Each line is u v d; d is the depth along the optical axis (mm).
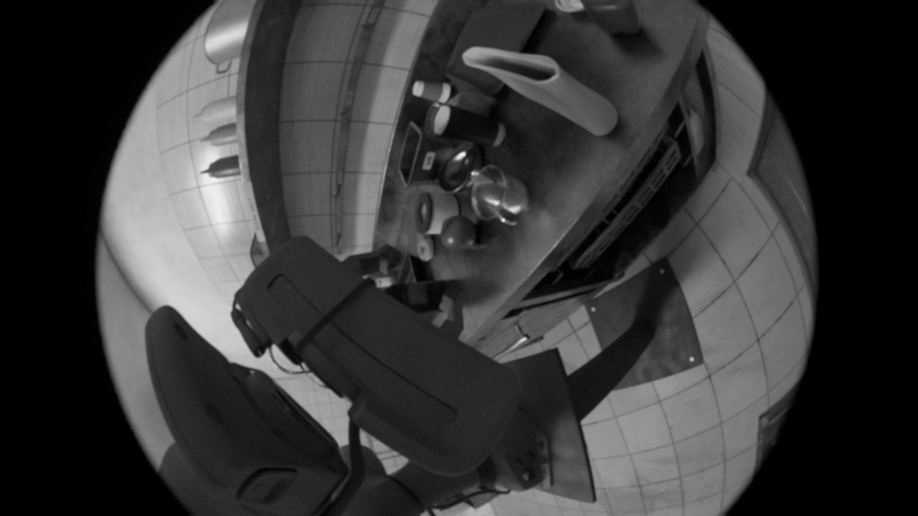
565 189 275
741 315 342
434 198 502
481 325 480
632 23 77
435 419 95
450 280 599
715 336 457
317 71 379
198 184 385
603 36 139
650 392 718
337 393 96
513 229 377
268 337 104
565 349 1237
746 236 316
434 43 424
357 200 826
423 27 376
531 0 198
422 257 698
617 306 929
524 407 375
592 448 957
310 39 279
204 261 614
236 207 565
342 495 62
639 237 680
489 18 313
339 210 812
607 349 658
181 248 475
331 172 681
